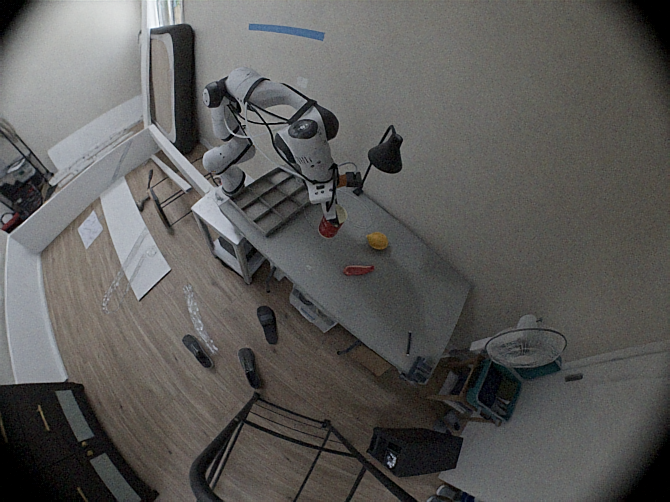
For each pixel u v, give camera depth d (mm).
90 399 657
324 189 544
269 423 1074
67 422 371
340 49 710
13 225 758
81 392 618
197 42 1093
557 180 479
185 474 663
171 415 890
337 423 1162
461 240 974
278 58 905
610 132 236
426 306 930
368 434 1141
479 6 288
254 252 1496
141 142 1683
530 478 392
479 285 1040
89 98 1337
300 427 1103
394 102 768
